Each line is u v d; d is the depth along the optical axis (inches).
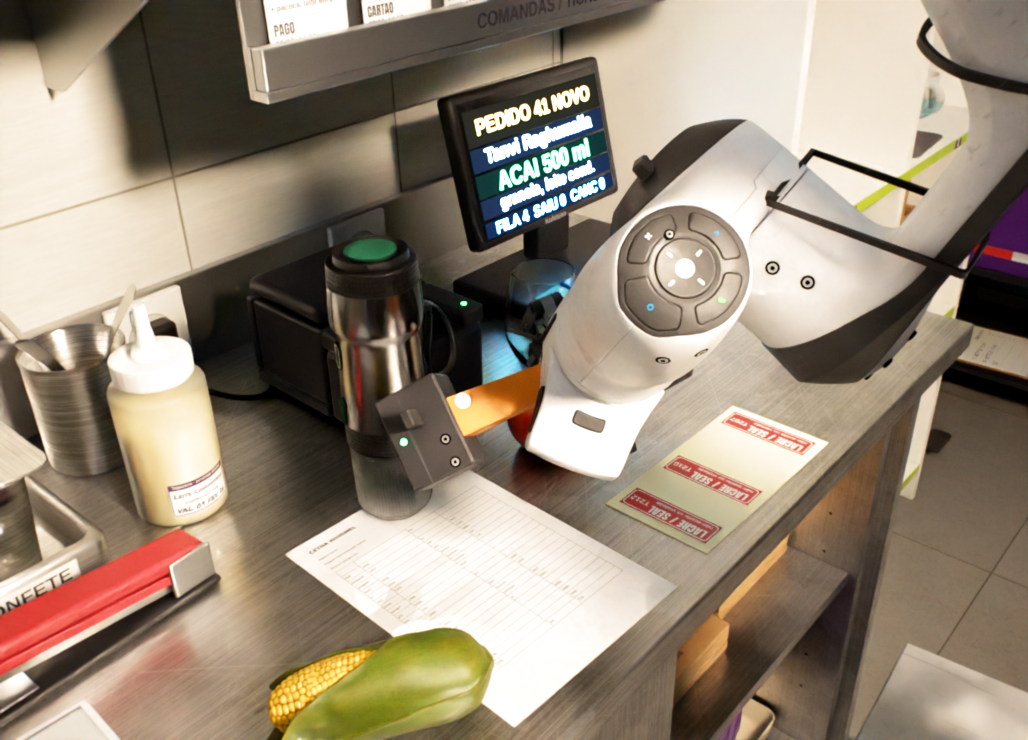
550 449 24.96
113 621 27.76
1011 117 17.92
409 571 30.35
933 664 31.61
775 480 33.95
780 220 22.02
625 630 28.02
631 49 51.59
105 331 35.82
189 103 38.45
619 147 54.58
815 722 57.83
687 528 31.78
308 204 44.46
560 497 33.43
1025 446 96.94
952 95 73.90
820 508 51.44
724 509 32.62
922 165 63.16
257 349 39.26
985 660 73.21
